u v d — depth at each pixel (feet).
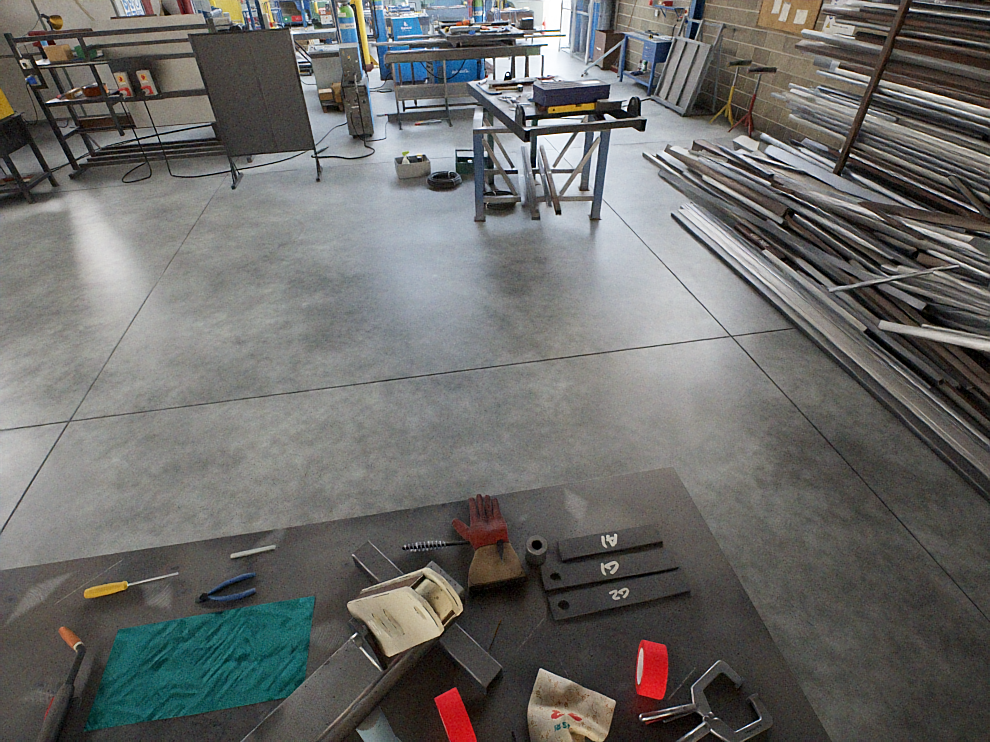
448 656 3.965
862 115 14.941
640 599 4.320
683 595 4.362
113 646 4.118
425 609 2.161
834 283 12.730
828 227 13.530
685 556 4.642
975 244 10.683
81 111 27.233
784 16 21.133
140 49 19.665
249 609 4.346
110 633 4.203
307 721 3.472
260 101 18.258
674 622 4.189
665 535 4.814
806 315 11.717
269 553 4.759
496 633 4.159
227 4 54.211
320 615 4.301
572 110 14.629
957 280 10.240
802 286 12.647
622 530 4.830
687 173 18.625
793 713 3.655
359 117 23.558
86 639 4.165
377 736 2.690
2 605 4.394
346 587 4.489
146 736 3.628
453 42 25.761
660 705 3.726
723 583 4.434
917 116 14.310
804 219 14.066
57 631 4.217
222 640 4.149
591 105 14.692
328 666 3.745
